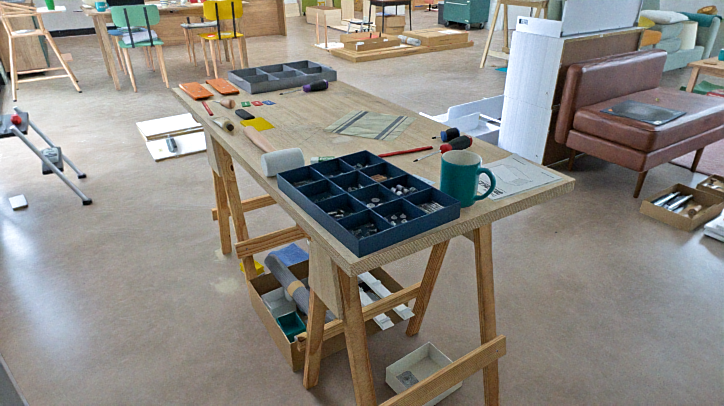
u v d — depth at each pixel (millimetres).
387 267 2040
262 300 1789
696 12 5405
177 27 6910
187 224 2375
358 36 7211
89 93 4614
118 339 1671
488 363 1295
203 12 4844
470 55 6122
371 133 1299
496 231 2294
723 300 1830
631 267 2026
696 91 4309
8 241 2246
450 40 6492
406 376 1501
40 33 4355
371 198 952
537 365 1552
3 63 5049
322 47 6620
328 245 818
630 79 2823
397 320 1727
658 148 2370
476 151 1180
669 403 1417
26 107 4213
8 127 2340
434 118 3579
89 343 1654
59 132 3613
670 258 2082
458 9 7954
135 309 1811
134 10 4233
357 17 9704
